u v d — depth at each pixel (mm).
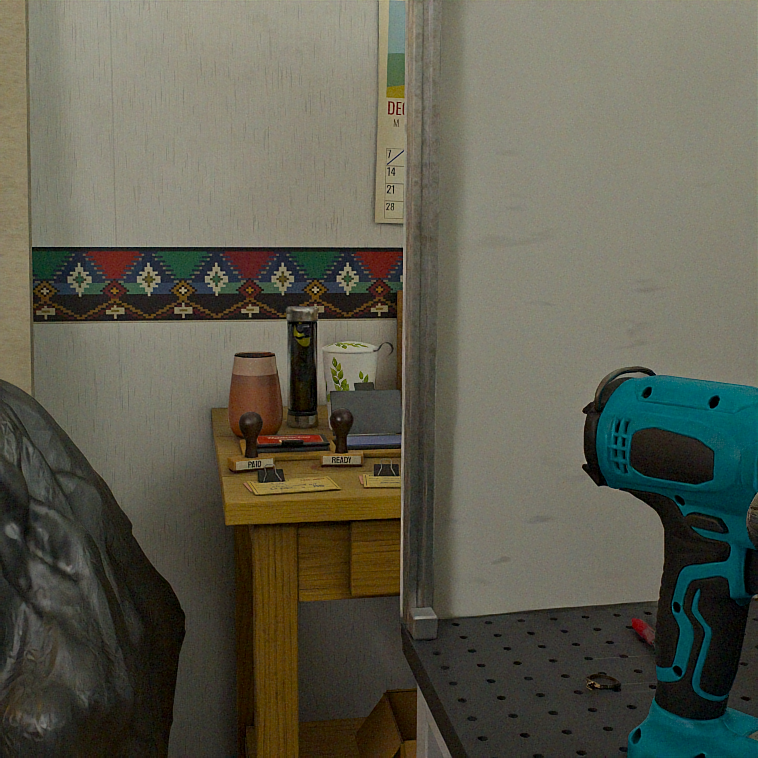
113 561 1259
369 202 1848
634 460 552
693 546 546
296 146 1812
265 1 1769
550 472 813
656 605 2061
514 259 783
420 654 739
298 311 1627
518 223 780
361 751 1587
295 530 1258
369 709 1982
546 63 766
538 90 768
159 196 1782
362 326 1877
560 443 811
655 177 795
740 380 828
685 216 804
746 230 811
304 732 1832
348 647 1957
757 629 788
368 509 1240
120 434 1826
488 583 813
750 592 540
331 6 1790
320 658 1950
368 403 1555
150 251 1792
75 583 1110
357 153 1833
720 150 799
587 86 774
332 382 1612
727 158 801
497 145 769
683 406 540
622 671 712
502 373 793
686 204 802
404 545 787
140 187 1775
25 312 1604
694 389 543
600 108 778
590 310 800
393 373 1899
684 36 783
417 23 721
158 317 1810
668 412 543
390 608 1961
